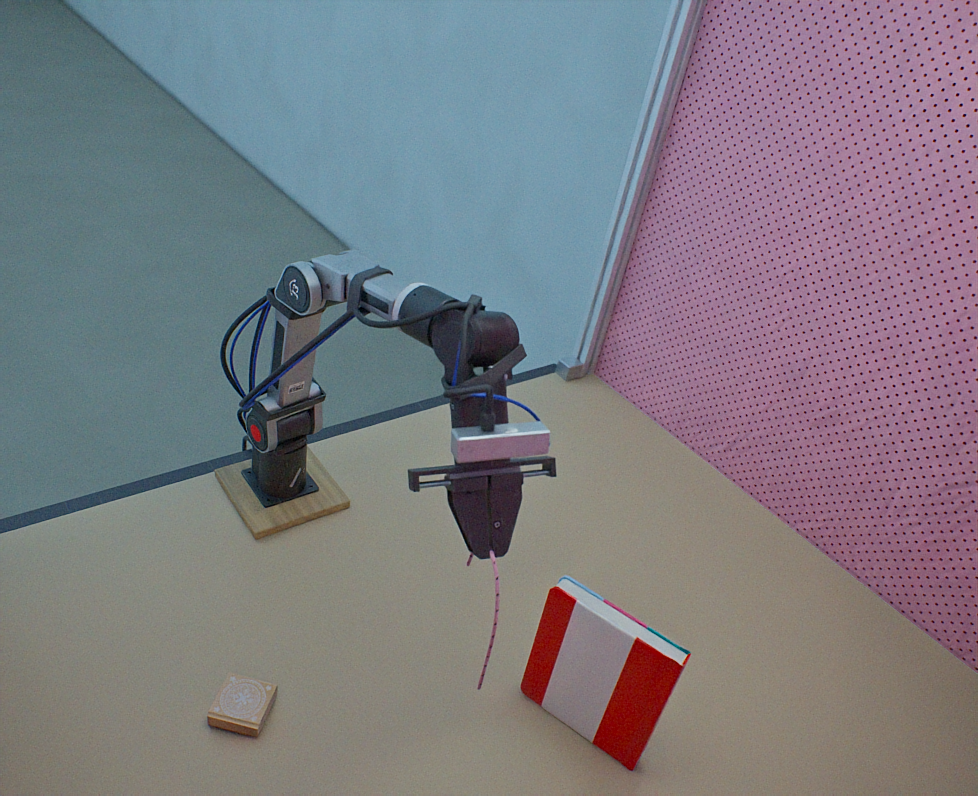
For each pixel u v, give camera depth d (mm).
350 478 1279
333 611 1060
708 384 1436
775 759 991
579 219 2633
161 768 854
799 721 1043
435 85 3071
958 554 1147
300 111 3987
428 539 1198
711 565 1257
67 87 5150
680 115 1349
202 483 1213
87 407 2628
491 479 781
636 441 1498
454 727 952
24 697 892
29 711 880
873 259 1145
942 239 1065
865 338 1182
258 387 913
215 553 1106
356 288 870
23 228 3536
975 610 1146
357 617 1059
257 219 4021
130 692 918
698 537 1306
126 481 2384
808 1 1132
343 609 1065
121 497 1166
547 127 2648
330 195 3950
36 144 4317
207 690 936
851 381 1215
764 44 1200
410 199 3396
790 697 1072
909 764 1018
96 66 5611
